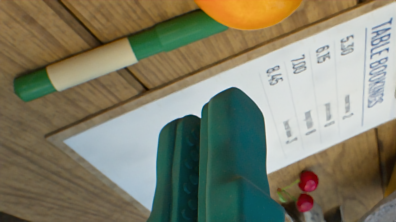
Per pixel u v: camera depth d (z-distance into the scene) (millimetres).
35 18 265
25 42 275
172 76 359
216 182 122
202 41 340
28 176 385
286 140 516
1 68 283
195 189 137
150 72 344
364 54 436
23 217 432
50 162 382
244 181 119
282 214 129
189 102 386
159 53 311
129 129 382
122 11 288
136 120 377
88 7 274
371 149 657
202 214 121
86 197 451
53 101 326
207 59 359
